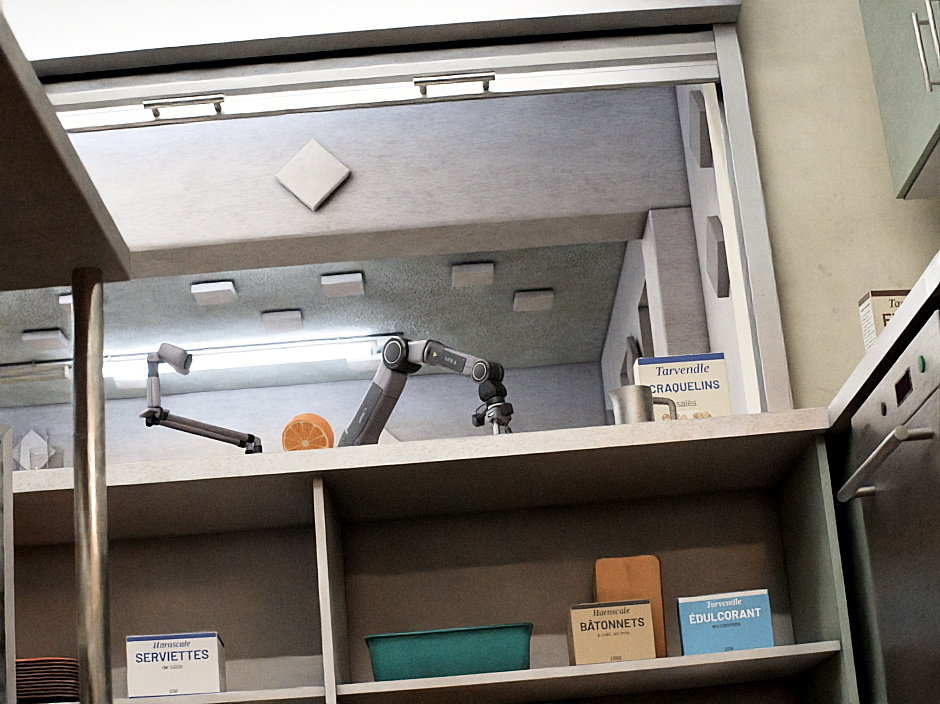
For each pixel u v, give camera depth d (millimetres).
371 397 4132
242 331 12520
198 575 3482
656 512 3519
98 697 1786
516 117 8644
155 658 3049
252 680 3415
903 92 3409
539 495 3408
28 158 1646
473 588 3472
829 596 3073
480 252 11365
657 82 3745
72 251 1890
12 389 13422
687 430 3073
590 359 13926
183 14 3713
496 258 11499
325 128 8631
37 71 3735
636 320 11252
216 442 13792
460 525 3513
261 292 11754
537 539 3503
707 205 7998
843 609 3008
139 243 8445
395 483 3204
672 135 8609
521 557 3492
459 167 8560
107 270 1956
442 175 8547
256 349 12733
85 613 1813
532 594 3468
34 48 3690
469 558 3492
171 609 3460
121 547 3501
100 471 1870
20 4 3726
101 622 1814
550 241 8812
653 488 3437
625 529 3509
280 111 3730
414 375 13949
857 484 2689
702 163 7677
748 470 3355
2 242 1846
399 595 3468
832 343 3648
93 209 1794
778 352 3553
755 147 3699
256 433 13814
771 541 3499
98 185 8542
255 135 8621
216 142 8611
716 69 3750
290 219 8479
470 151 8587
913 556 2574
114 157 8590
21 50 1503
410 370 4122
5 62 1454
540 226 8598
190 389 13814
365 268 11475
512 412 3876
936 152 3308
